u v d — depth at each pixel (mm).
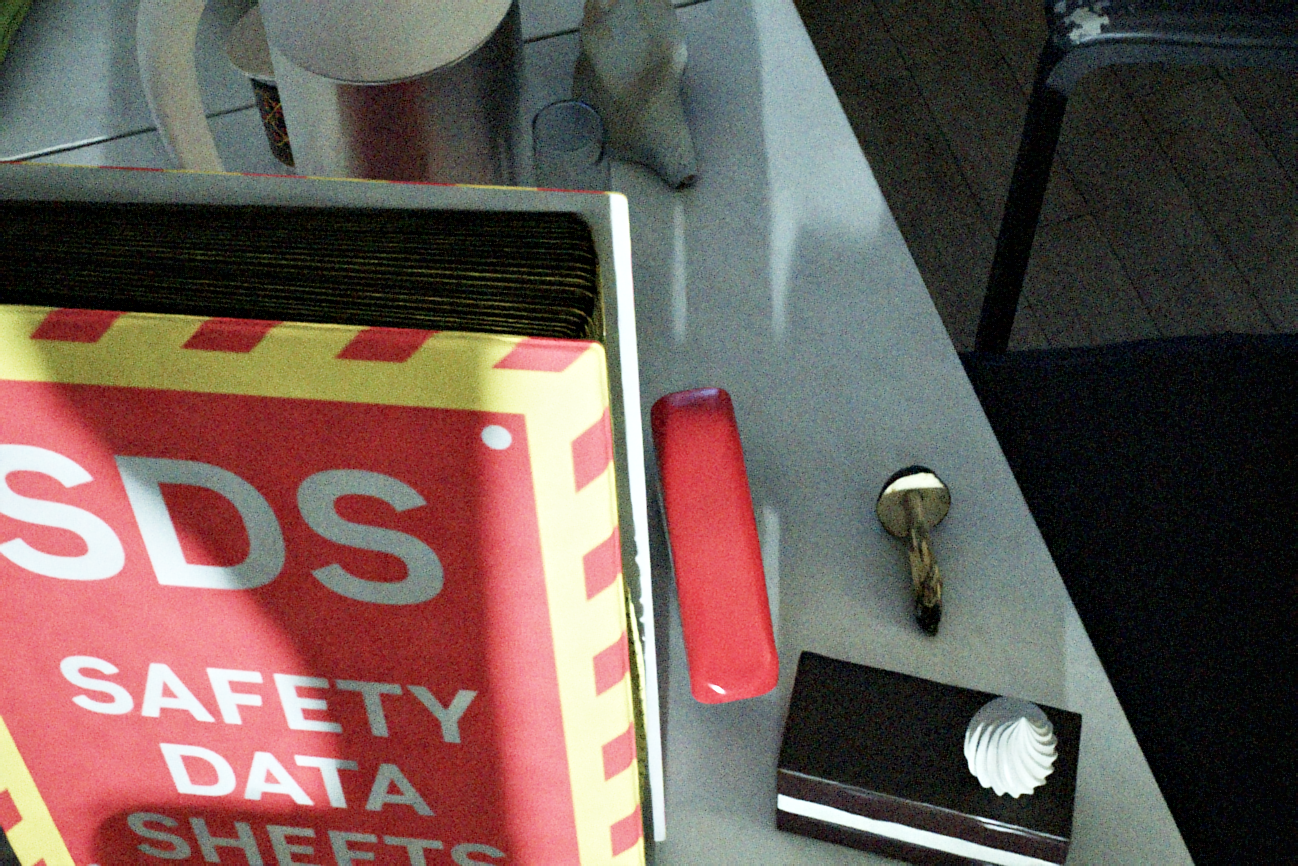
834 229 931
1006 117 2126
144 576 543
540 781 595
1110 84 2156
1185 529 1112
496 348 457
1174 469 1139
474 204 496
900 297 898
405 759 596
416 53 646
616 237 498
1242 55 1097
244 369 474
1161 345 1209
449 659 553
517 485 493
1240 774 1007
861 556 800
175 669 575
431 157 678
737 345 882
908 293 900
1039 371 1193
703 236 931
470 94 671
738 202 946
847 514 815
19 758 625
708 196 950
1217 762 1012
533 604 529
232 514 517
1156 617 1074
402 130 667
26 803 646
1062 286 1948
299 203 503
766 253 922
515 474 490
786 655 769
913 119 2130
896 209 2034
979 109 2137
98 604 556
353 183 496
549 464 485
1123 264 1965
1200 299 1928
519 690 560
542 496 495
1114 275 1955
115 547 534
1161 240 1986
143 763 618
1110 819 714
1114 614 1077
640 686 618
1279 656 1056
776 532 810
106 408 491
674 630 779
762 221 937
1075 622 773
